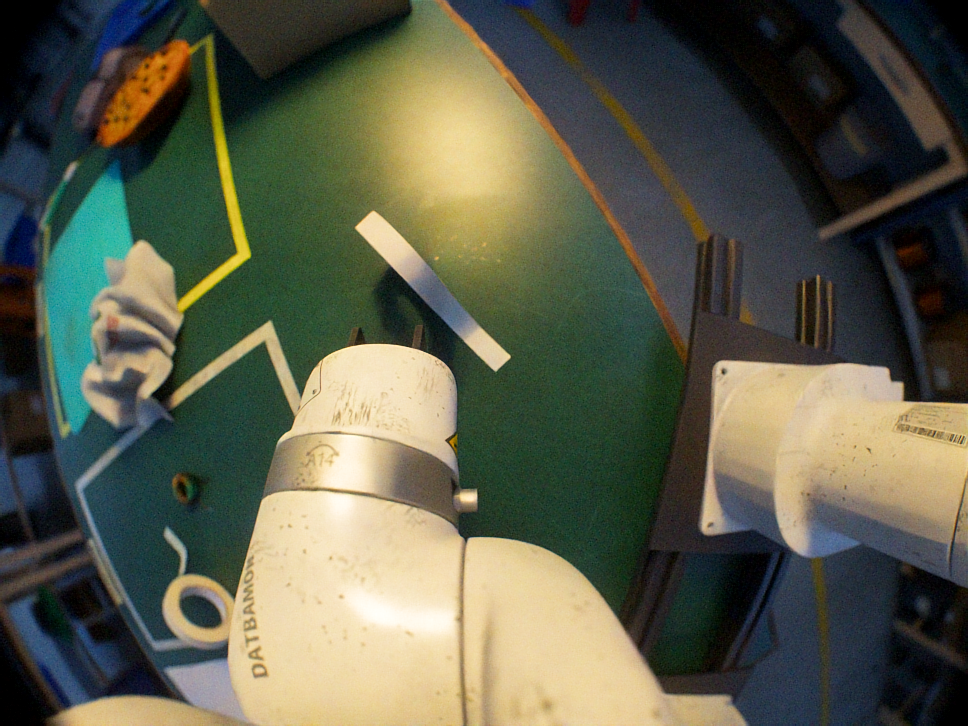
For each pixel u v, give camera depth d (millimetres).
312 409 134
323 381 143
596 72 1055
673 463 228
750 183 1030
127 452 273
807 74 870
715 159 1035
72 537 874
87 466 274
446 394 154
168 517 269
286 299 275
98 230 282
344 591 79
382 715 60
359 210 276
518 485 266
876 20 309
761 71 922
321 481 98
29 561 1025
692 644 256
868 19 334
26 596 831
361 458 105
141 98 232
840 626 945
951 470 63
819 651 943
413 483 110
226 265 277
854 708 897
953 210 497
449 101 279
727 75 1051
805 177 1028
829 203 1022
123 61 236
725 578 258
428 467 118
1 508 1047
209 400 273
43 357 282
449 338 271
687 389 230
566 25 1068
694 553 260
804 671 940
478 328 269
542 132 276
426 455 120
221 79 289
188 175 284
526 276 272
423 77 281
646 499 263
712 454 221
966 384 648
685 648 256
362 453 106
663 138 1040
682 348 267
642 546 262
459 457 267
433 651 70
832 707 910
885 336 996
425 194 276
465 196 275
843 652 934
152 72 234
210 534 268
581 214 273
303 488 97
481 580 86
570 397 268
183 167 284
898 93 403
